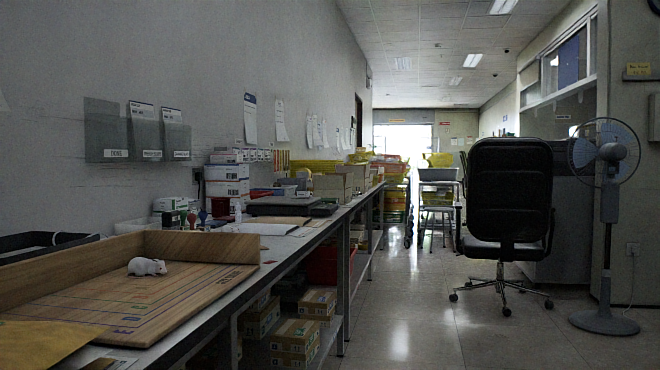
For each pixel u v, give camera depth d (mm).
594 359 2226
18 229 1128
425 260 4483
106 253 947
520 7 5664
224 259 1049
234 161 2115
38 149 1190
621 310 2943
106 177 1468
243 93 2640
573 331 2603
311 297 2186
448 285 3600
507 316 2865
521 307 3048
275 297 2217
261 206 1956
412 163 26845
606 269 2660
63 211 1283
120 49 1526
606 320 2627
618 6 2908
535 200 2740
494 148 2743
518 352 2335
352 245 3911
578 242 3360
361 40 7407
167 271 973
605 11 3015
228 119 2435
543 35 6625
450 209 4829
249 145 2748
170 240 1073
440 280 3750
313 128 4432
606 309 2663
